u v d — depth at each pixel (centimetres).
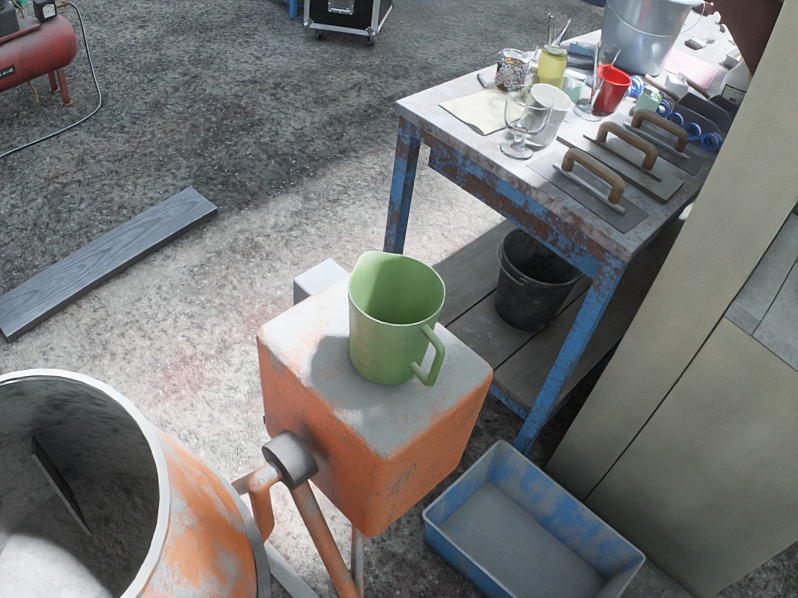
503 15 403.4
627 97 152.4
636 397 132.3
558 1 443.3
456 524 158.0
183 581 53.1
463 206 248.9
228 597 60.7
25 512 81.7
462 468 170.0
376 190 250.0
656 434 132.5
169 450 61.1
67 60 262.5
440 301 78.0
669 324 116.7
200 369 182.9
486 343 175.7
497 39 371.2
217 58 318.6
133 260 207.6
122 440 82.1
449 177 152.0
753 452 113.3
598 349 178.3
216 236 222.7
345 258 221.6
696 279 107.3
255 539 76.0
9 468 75.0
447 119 132.3
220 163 252.9
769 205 89.7
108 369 178.5
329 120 282.9
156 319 193.8
